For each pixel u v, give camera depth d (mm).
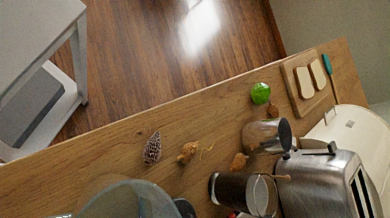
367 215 436
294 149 595
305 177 475
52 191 296
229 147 502
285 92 693
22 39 363
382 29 1595
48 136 855
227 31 1975
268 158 573
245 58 2040
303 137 668
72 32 452
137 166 372
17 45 357
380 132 683
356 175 443
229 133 512
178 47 1606
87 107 1157
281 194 536
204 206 430
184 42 1650
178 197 389
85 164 327
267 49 2296
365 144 611
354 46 1788
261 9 2408
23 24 369
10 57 348
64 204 301
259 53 2193
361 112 759
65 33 424
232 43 1978
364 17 1681
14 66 349
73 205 307
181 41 1635
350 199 407
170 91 1482
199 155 450
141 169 374
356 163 458
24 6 375
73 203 307
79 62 627
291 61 725
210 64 1757
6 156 767
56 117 885
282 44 2362
